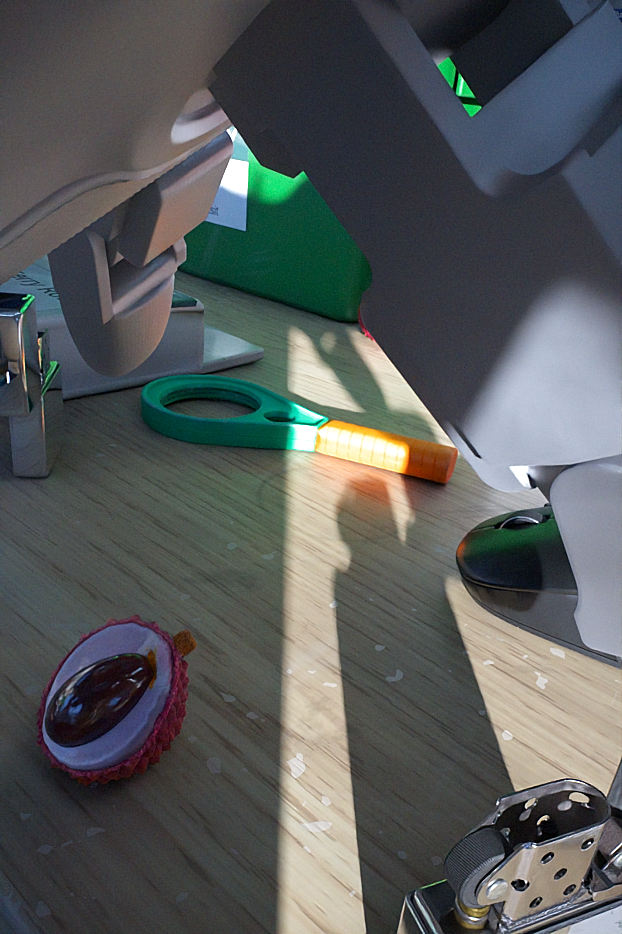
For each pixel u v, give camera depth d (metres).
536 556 0.235
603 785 0.188
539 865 0.110
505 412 0.065
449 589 0.258
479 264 0.056
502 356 0.061
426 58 0.051
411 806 0.177
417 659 0.224
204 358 0.431
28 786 0.172
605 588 0.072
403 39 0.051
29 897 0.149
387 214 0.058
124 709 0.168
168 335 0.400
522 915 0.114
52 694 0.181
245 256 0.598
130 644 0.180
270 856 0.162
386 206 0.058
